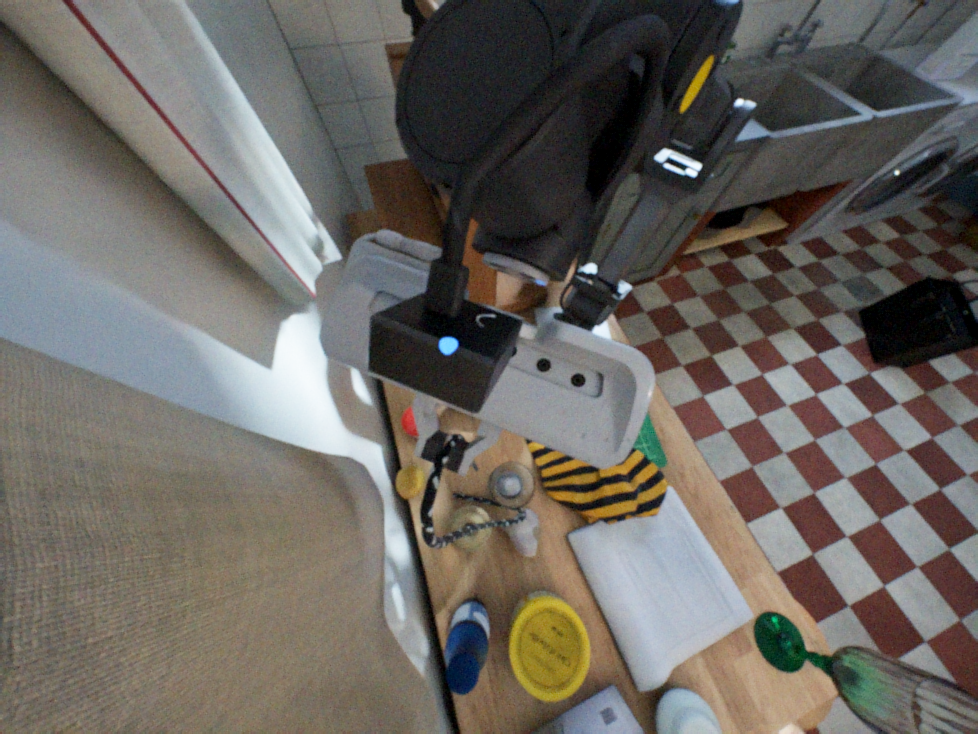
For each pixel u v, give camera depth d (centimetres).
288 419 29.3
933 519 137.4
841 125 117.9
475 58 8.8
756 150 117.5
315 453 19.3
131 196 20.0
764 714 42.9
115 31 13.7
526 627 41.8
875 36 156.4
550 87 7.4
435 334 9.0
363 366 18.3
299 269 27.4
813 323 183.3
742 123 30.1
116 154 19.9
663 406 62.5
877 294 195.0
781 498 139.2
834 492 141.1
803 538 132.4
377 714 16.3
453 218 8.5
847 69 148.9
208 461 10.5
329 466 19.8
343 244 79.9
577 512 53.2
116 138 20.3
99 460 7.3
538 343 16.3
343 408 43.7
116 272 17.3
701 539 51.8
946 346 149.5
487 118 8.8
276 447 15.2
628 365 15.1
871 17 146.8
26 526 5.4
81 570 5.7
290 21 89.4
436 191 59.5
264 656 10.3
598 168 15.1
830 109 129.9
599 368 16.0
